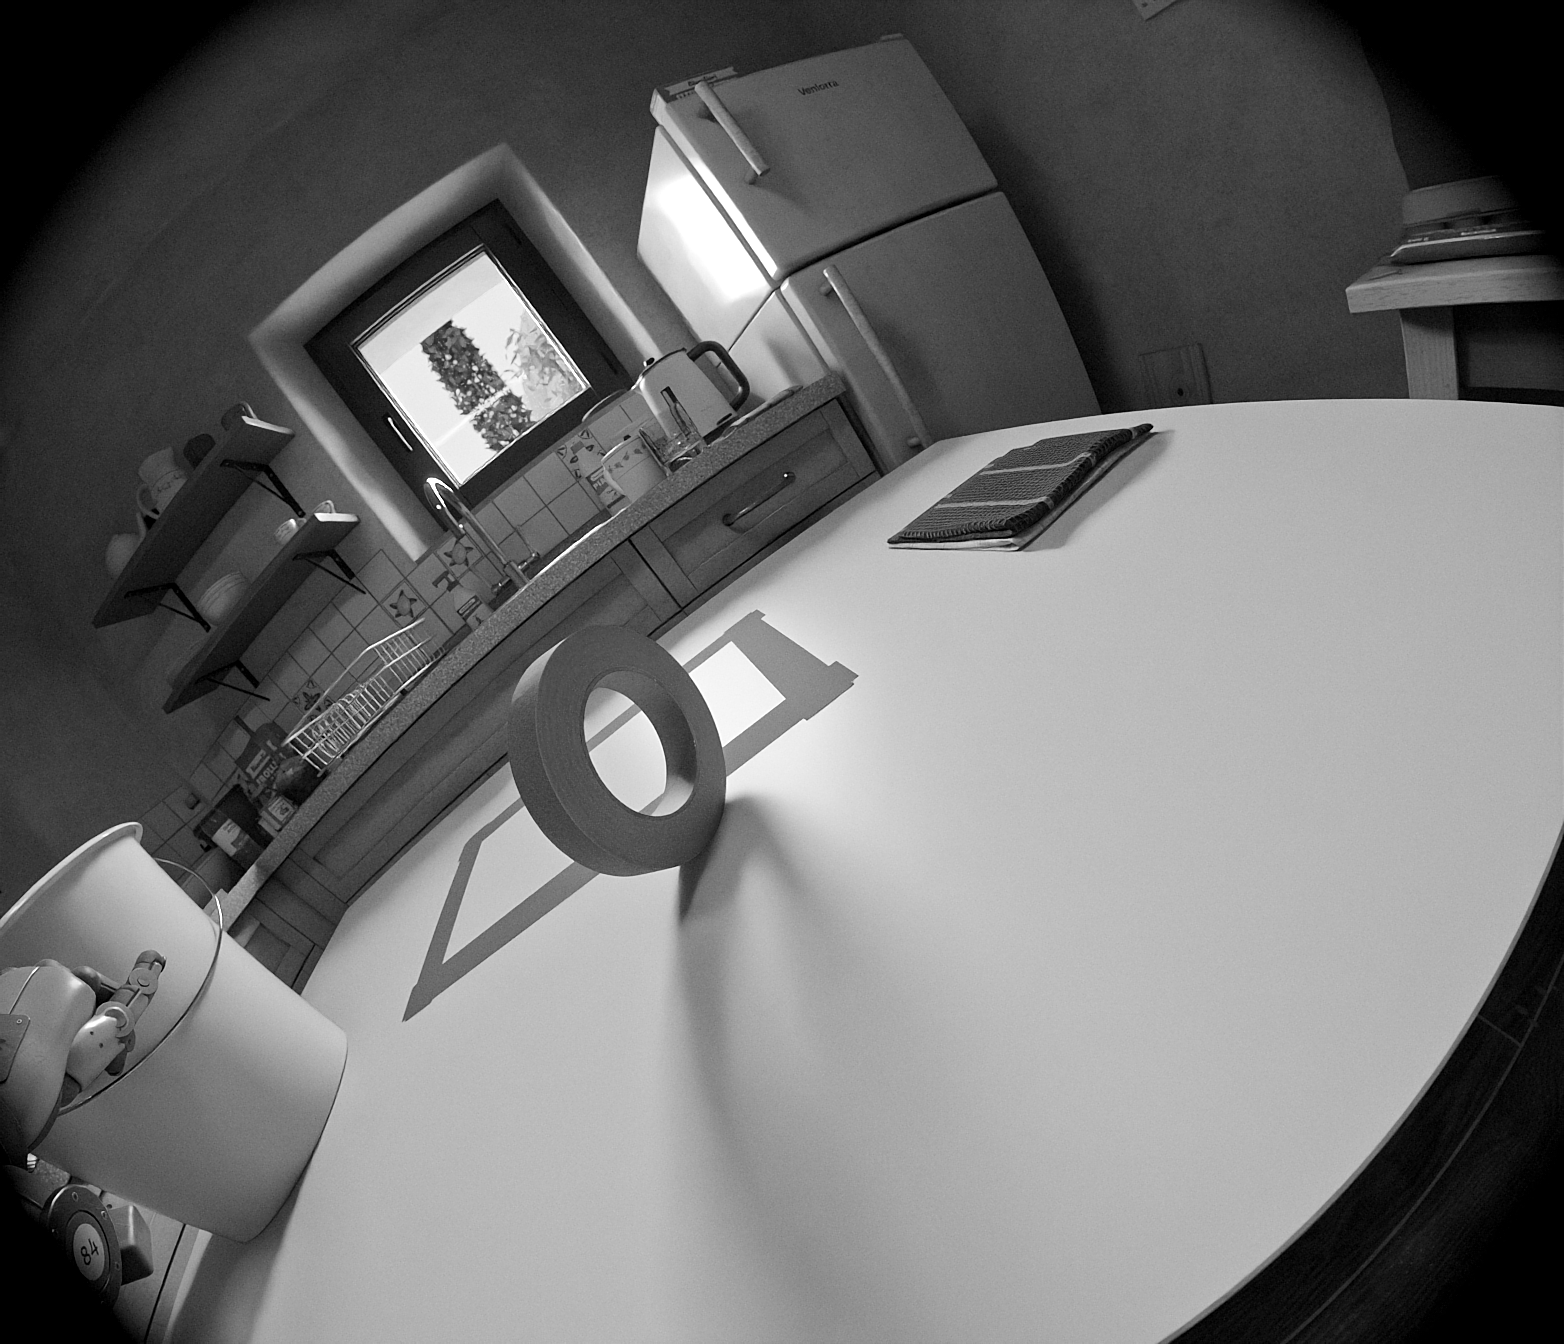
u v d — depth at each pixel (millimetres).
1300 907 97
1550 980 244
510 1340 102
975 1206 93
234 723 1070
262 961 625
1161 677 181
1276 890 104
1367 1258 224
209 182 554
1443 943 66
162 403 734
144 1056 165
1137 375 1079
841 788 248
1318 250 505
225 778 1097
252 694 1038
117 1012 136
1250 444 254
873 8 691
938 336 785
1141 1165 81
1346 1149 56
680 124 536
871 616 375
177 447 793
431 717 772
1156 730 166
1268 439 246
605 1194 140
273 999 285
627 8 719
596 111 848
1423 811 86
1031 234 1002
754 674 415
